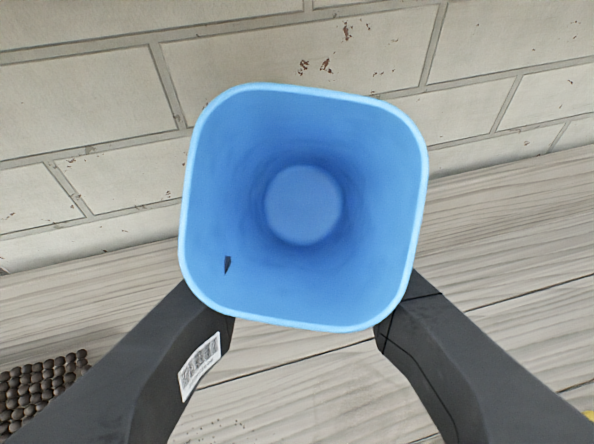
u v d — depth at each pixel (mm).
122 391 72
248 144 120
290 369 383
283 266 138
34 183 278
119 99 246
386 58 278
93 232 334
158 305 95
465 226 449
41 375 339
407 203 91
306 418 350
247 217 151
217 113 88
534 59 319
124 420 67
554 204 470
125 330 417
